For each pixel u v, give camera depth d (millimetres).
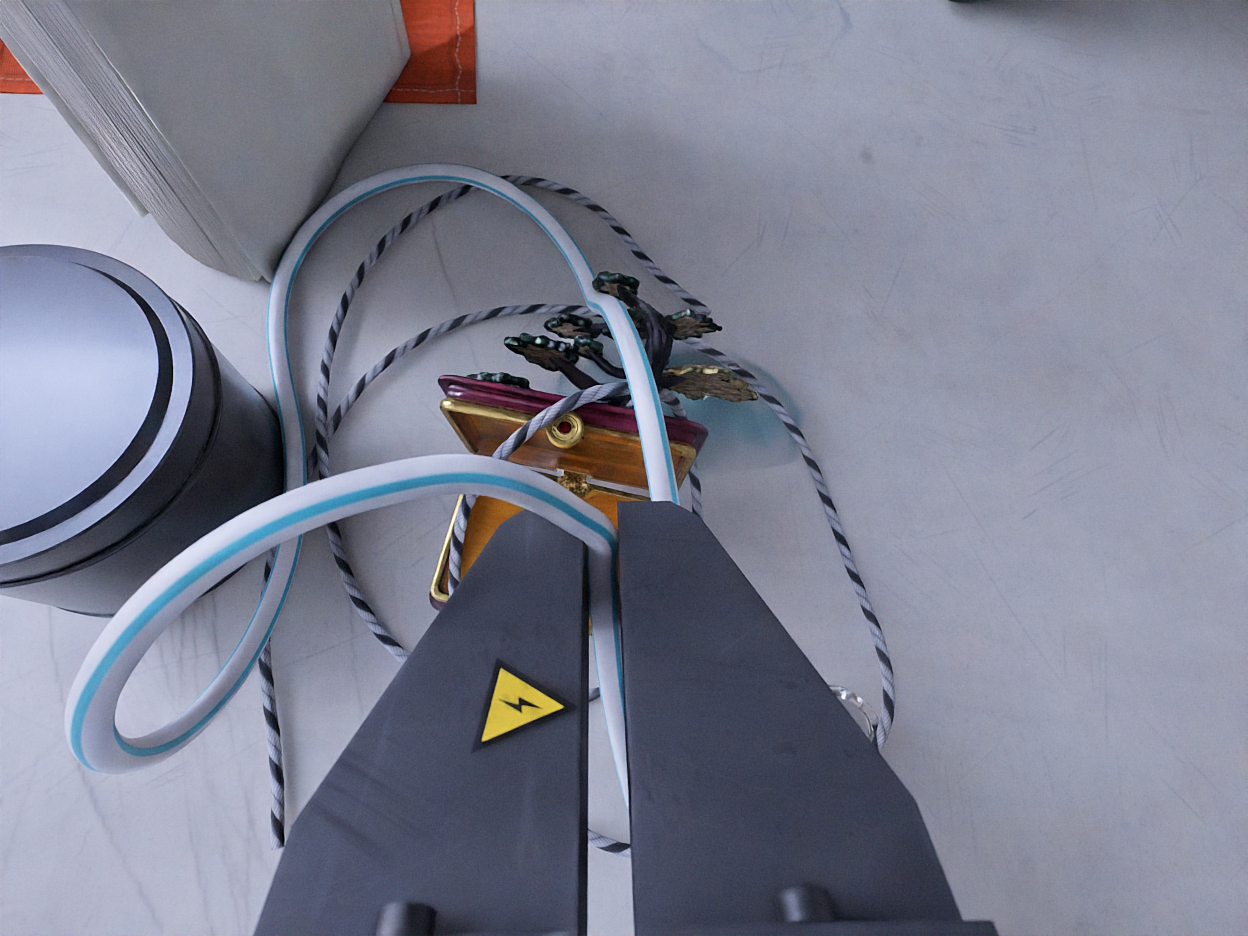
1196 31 311
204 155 178
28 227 223
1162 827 191
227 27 171
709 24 285
